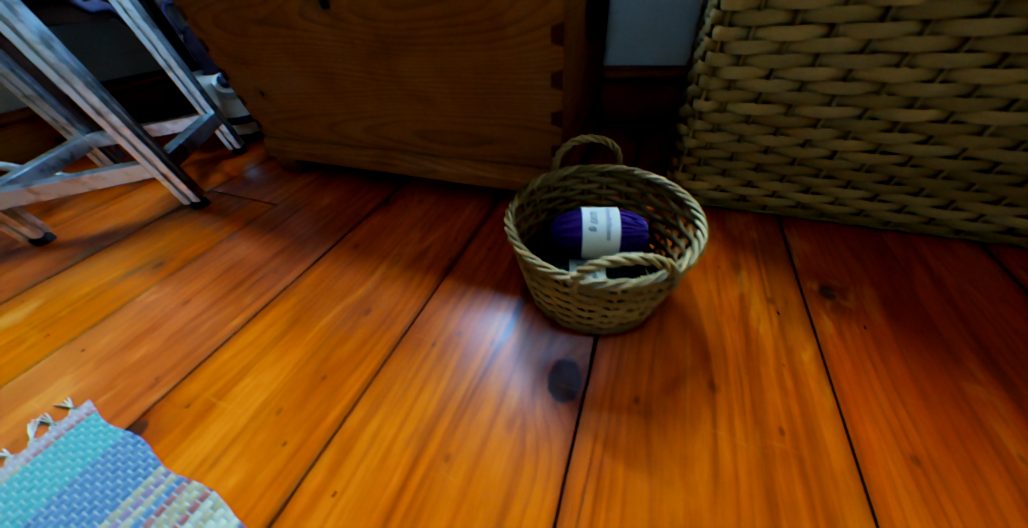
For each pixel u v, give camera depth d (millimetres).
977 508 287
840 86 431
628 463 335
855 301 450
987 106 397
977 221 487
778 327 432
